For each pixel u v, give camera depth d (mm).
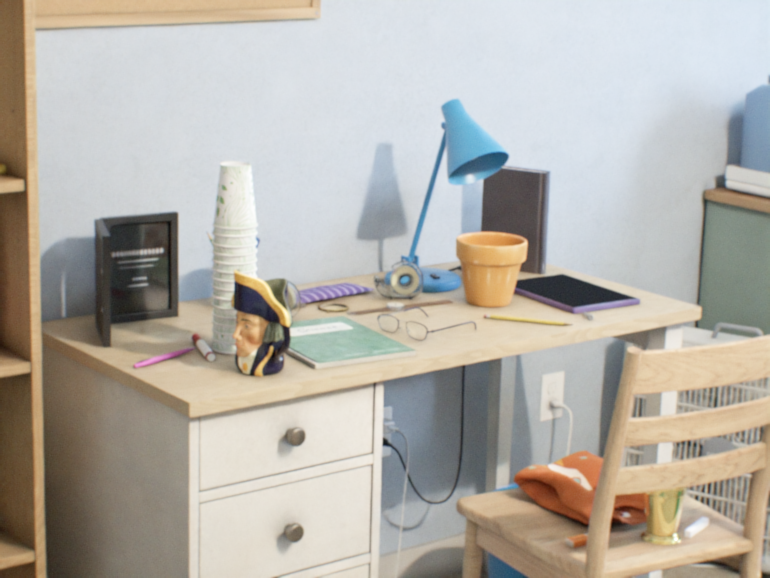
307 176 3605
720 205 4311
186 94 3388
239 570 2976
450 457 4015
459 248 3466
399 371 3075
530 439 4162
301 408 2986
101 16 3225
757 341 2889
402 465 3930
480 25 3805
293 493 3014
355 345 3140
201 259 3488
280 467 2985
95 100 3271
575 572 2952
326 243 3670
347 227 3696
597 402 4278
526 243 3474
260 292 2928
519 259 3455
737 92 4357
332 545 3092
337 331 3230
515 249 3439
